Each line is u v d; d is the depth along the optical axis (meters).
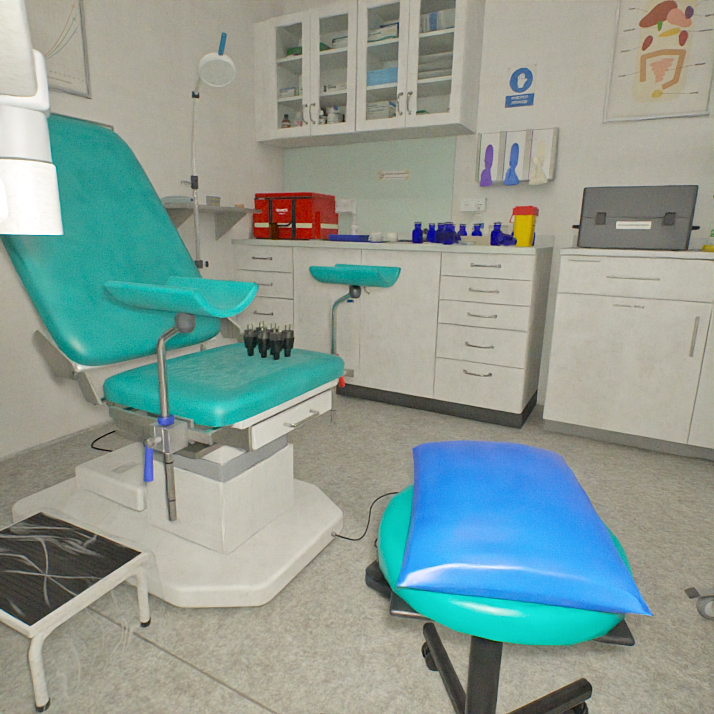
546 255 2.556
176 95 2.607
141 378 1.259
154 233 1.702
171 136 2.612
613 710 1.031
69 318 1.326
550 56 2.564
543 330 2.804
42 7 1.994
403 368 2.719
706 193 2.370
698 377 2.117
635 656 1.166
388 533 0.738
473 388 2.552
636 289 2.163
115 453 1.776
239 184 3.093
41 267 1.332
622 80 2.435
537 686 1.083
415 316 2.627
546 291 2.715
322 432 2.449
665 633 1.237
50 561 1.148
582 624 0.594
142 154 2.477
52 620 0.990
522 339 2.388
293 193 2.976
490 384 2.505
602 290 2.226
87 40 2.171
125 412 1.184
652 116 2.399
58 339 1.311
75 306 1.354
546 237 2.721
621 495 1.903
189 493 1.378
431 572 0.585
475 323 2.481
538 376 2.864
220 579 1.265
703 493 1.931
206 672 1.100
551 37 2.546
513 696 1.058
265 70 3.039
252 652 1.155
